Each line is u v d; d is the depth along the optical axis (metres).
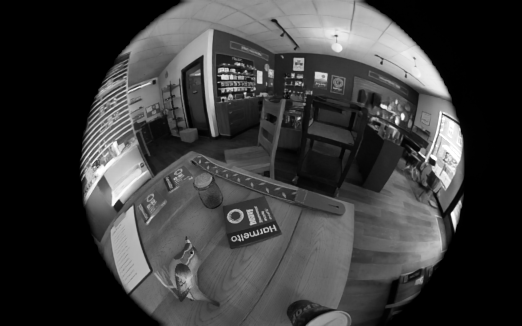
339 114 3.769
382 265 0.516
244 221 0.240
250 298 0.116
